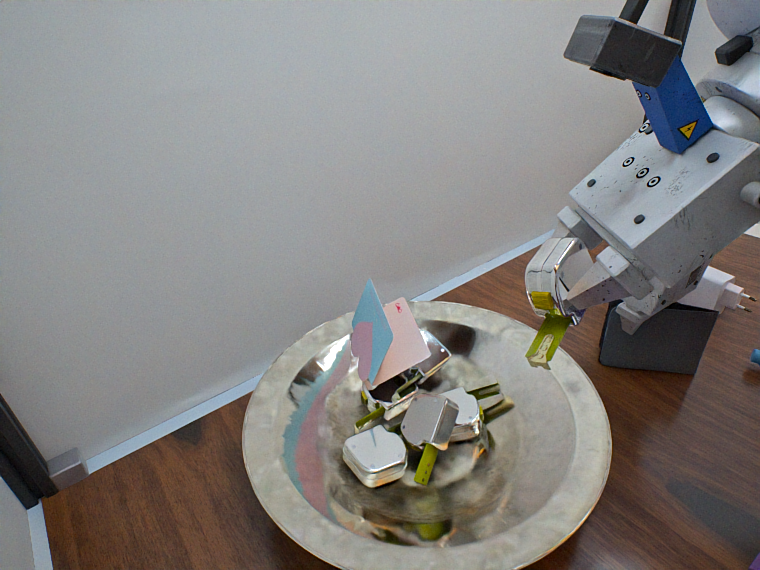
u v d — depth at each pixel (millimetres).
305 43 517
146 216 491
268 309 628
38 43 390
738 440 528
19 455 483
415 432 490
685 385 598
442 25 612
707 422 550
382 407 535
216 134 499
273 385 539
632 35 250
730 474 495
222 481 523
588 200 338
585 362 642
